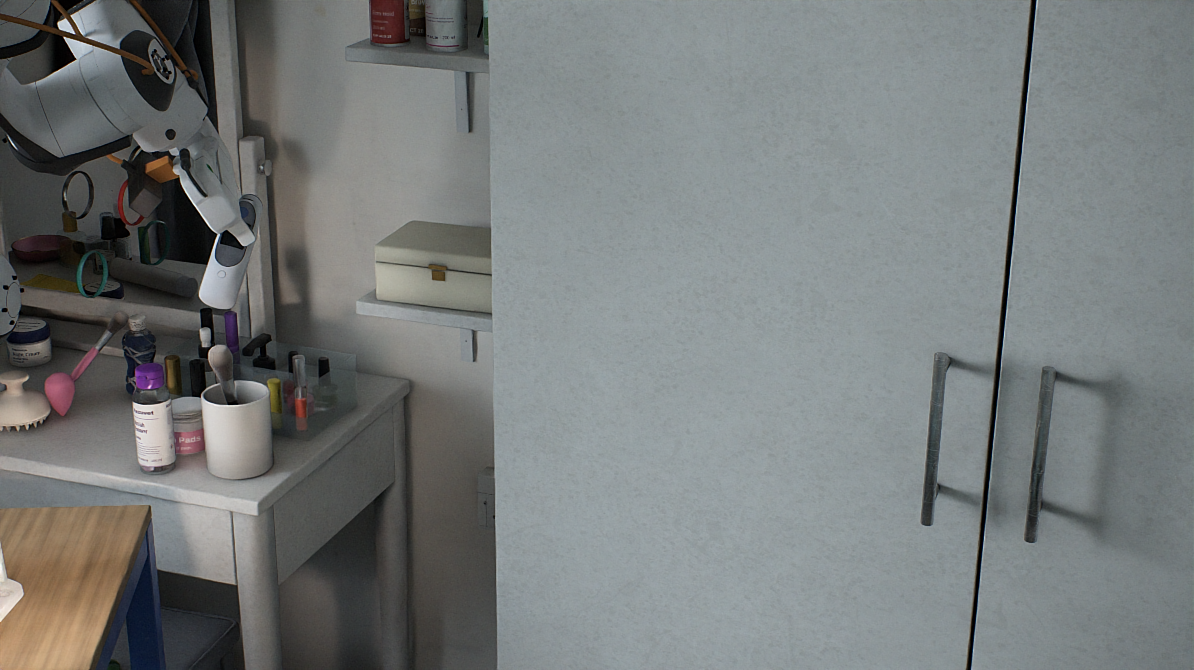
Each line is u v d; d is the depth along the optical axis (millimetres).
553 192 1661
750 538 1713
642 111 1602
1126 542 1580
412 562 2590
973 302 1554
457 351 2440
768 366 1644
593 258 1670
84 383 2435
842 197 1564
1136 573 1587
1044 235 1512
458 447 2493
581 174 1645
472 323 2183
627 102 1604
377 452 2408
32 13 1638
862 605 1695
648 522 1747
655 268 1651
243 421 2120
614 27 1584
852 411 1630
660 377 1688
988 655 1666
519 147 1657
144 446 2144
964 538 1634
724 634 1760
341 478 2313
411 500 2552
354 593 2647
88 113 1822
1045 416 1521
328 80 2367
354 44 2129
